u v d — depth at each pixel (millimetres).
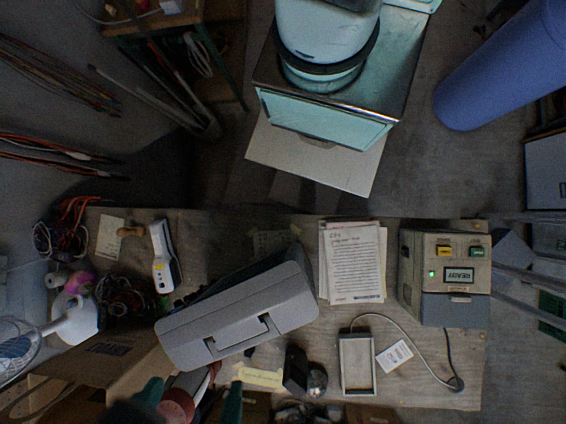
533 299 1279
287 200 1508
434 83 1427
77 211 632
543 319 879
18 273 583
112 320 533
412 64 282
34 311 623
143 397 163
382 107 284
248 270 436
